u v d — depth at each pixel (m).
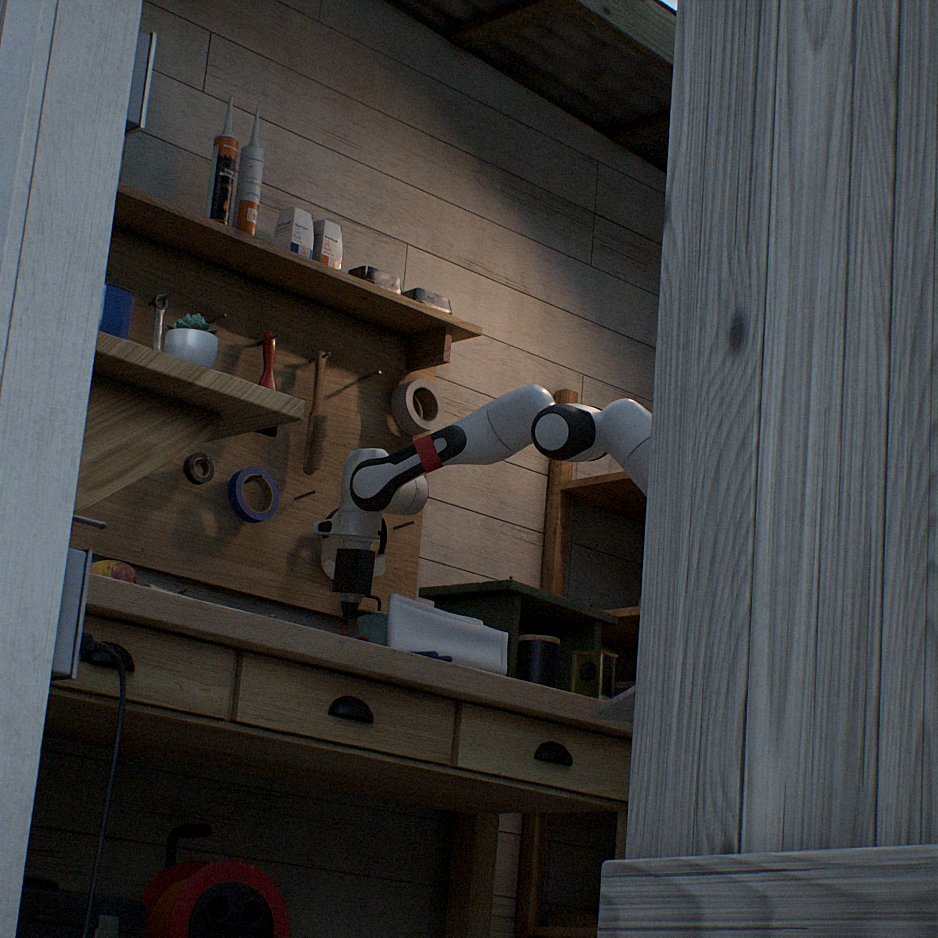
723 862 1.117
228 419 2.501
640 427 3.875
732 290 1.252
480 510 4.802
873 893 1.012
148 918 3.701
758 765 1.137
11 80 2.183
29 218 2.128
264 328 4.399
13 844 2.017
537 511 4.934
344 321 4.559
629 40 4.596
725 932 1.103
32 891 3.324
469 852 4.503
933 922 0.973
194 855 4.119
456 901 4.495
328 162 4.621
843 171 1.181
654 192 5.402
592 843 4.909
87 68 2.204
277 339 4.420
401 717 3.783
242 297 4.369
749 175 1.261
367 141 4.714
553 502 4.935
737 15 1.309
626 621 4.742
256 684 3.564
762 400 1.203
